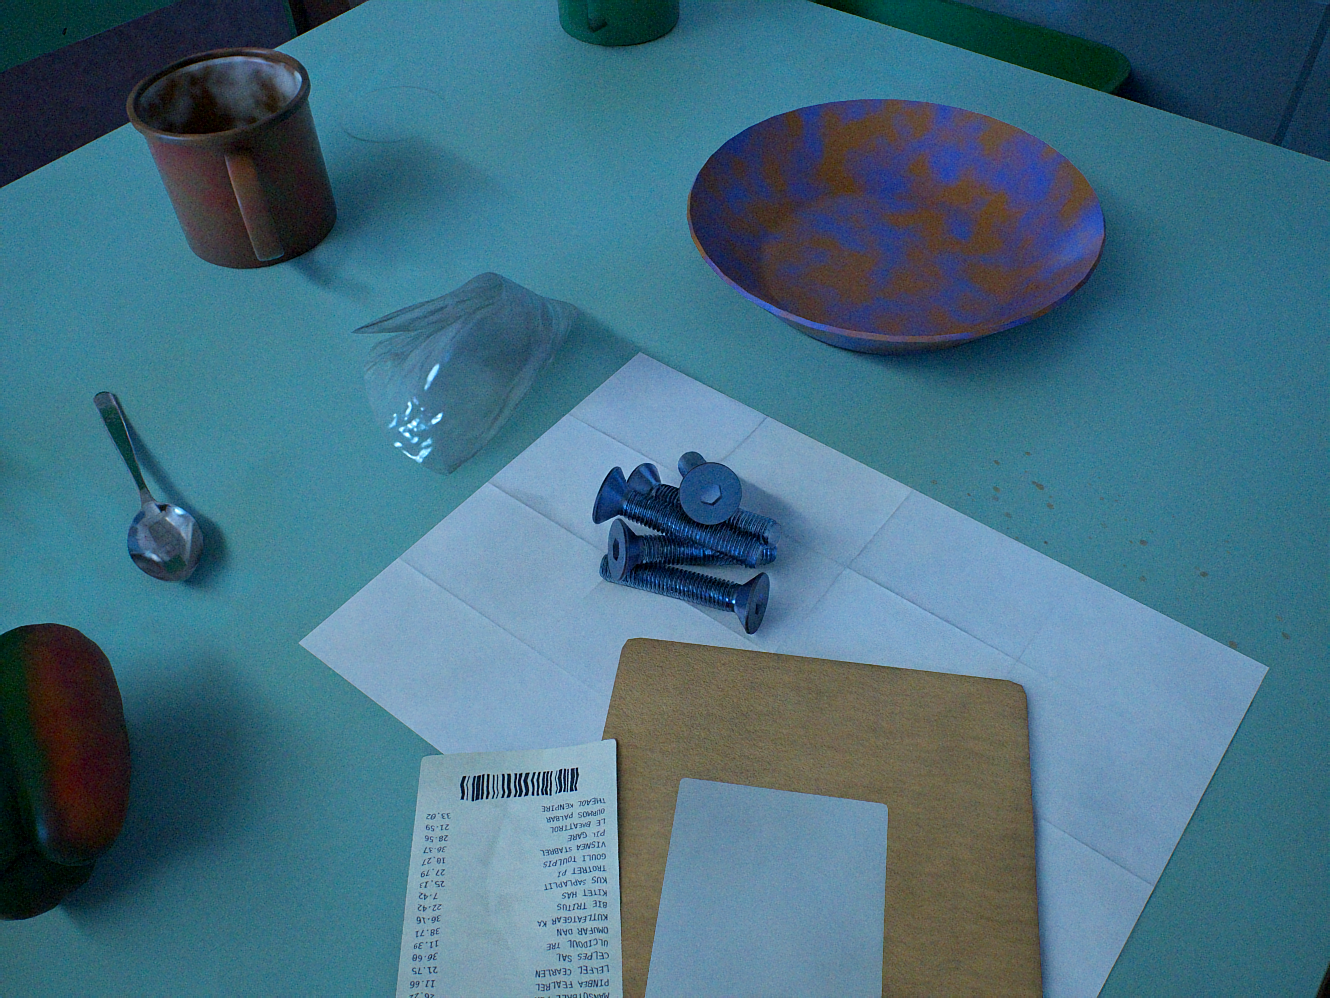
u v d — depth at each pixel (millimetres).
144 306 598
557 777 410
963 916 369
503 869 389
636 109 713
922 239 609
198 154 565
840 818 393
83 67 1937
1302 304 571
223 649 453
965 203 623
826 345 562
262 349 573
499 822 400
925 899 373
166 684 443
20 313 598
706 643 447
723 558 459
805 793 399
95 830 356
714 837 390
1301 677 430
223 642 456
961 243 606
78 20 1895
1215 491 492
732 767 407
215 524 497
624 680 432
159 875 392
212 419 540
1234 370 541
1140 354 550
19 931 381
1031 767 408
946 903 372
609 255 615
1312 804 396
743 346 563
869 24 776
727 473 441
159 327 587
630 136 692
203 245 610
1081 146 670
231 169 557
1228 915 372
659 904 375
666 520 448
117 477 517
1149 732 416
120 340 581
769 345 563
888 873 380
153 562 479
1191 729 416
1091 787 402
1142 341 556
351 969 369
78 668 381
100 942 378
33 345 580
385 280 607
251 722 431
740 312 580
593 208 644
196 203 588
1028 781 400
